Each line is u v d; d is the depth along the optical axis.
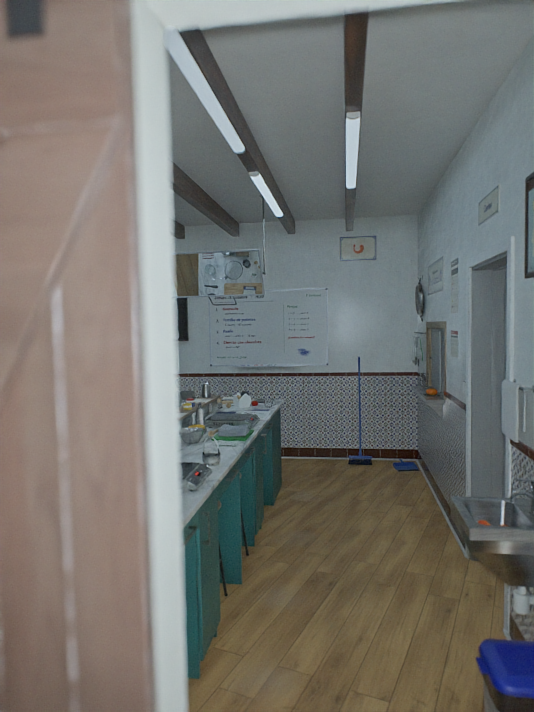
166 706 0.736
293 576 3.528
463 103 3.102
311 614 3.061
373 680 2.484
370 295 6.397
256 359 6.648
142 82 0.672
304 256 6.487
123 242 0.555
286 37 2.352
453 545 3.966
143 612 0.579
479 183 3.359
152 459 0.693
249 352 6.656
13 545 0.598
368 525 4.393
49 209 0.548
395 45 2.439
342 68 2.648
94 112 0.534
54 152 0.543
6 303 0.562
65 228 0.547
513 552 2.087
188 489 2.478
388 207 5.848
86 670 0.594
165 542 0.739
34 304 0.557
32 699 0.607
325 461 6.474
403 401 6.412
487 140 3.160
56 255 0.550
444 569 3.584
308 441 6.621
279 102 3.037
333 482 5.608
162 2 0.696
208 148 3.795
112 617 0.585
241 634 2.876
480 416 3.635
